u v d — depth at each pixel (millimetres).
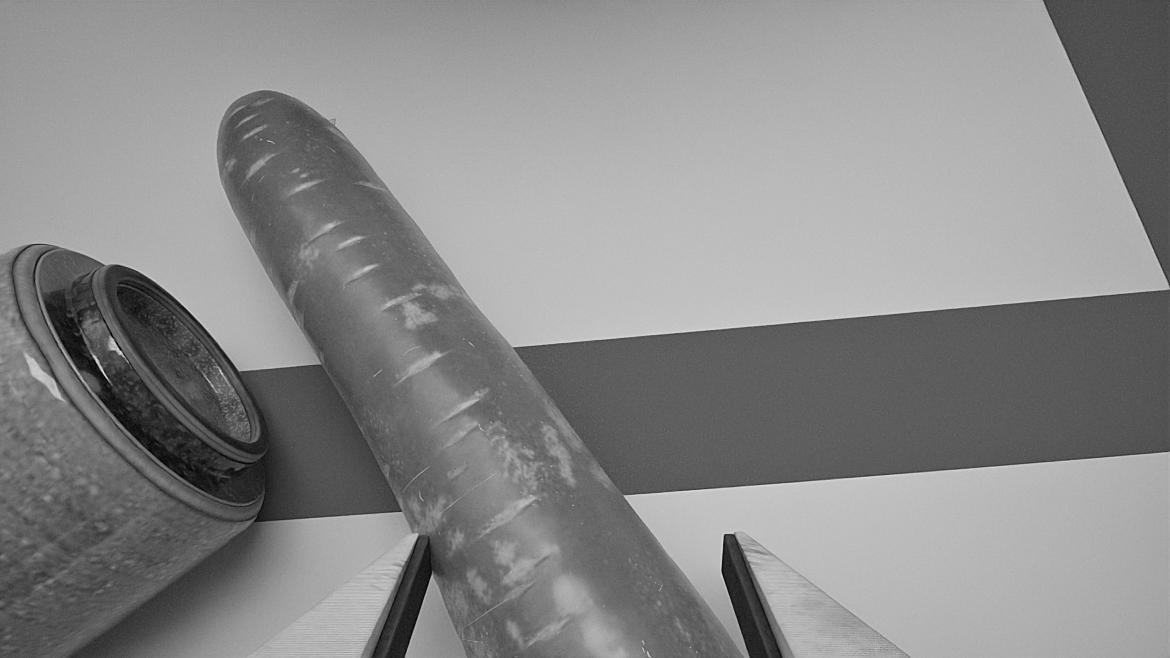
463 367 132
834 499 150
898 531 146
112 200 198
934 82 189
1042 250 168
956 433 153
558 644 105
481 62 206
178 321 151
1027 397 154
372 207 152
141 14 227
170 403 116
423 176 192
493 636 112
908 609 140
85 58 222
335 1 221
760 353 164
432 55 209
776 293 169
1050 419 152
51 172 204
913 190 177
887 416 155
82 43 224
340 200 150
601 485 128
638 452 157
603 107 196
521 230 182
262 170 154
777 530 148
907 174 179
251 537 157
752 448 155
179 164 201
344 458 162
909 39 196
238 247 188
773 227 176
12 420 100
